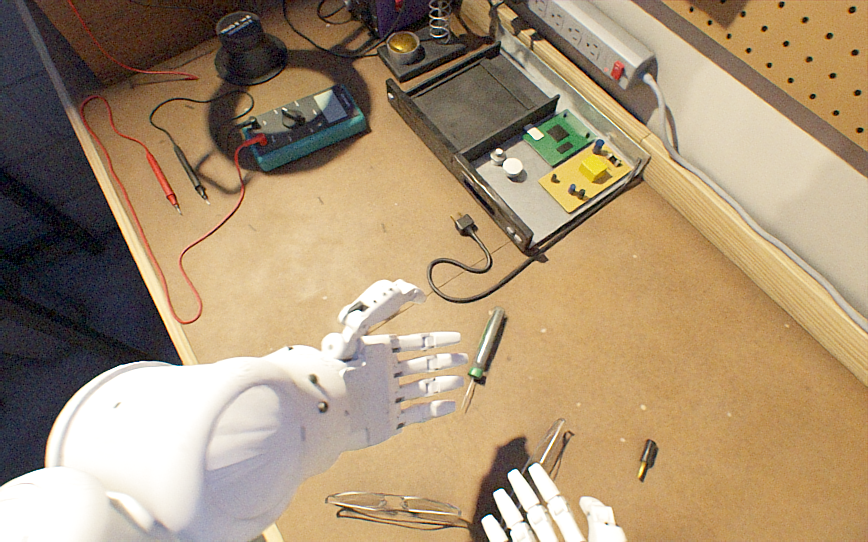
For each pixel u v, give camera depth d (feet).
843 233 1.717
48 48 2.734
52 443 0.687
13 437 4.601
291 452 0.720
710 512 1.694
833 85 1.428
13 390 4.796
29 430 4.628
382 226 2.210
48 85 4.061
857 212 1.638
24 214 4.818
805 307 1.923
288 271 2.113
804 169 1.713
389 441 1.802
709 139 1.978
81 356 4.944
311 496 1.722
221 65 2.650
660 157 2.149
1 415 4.691
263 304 2.046
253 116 2.283
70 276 5.342
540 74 2.519
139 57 2.584
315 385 0.820
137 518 0.607
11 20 3.583
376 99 2.553
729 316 2.012
